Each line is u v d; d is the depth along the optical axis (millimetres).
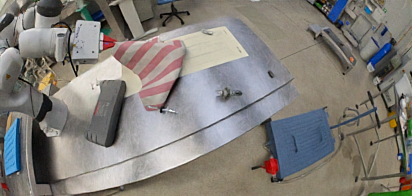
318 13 2730
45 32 138
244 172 1015
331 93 1398
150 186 930
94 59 284
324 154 873
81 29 243
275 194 893
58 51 168
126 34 1629
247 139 1154
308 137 972
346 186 757
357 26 1897
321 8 2692
